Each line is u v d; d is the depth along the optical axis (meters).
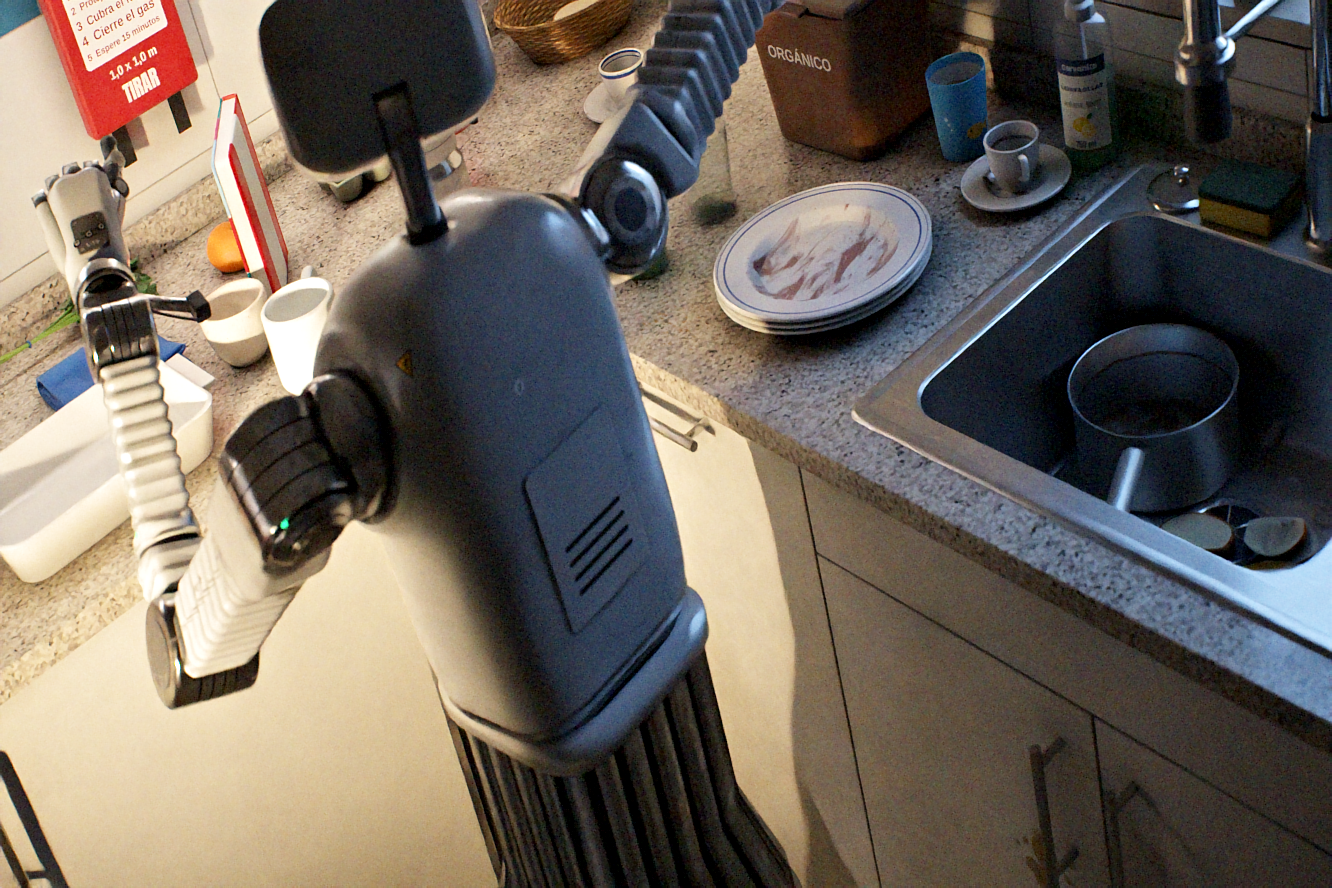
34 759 2.127
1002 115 2.364
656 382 2.159
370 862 2.479
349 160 1.540
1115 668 1.768
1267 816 1.688
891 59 2.326
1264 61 2.075
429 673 2.466
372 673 2.405
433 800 2.523
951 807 2.125
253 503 1.535
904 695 2.101
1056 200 2.185
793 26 2.326
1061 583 1.708
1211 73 1.740
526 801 1.761
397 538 1.642
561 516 1.628
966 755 2.050
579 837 1.732
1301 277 1.977
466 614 1.632
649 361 2.155
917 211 2.175
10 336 2.577
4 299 2.576
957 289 2.101
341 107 1.526
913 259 2.098
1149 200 2.121
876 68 2.310
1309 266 1.964
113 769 2.196
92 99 2.536
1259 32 2.065
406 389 1.540
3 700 2.041
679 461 2.288
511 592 1.611
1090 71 2.154
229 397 2.342
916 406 1.955
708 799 1.817
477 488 1.569
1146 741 1.778
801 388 2.037
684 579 1.773
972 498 1.826
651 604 1.728
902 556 1.979
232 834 2.326
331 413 1.553
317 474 1.534
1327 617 1.586
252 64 2.729
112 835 2.217
